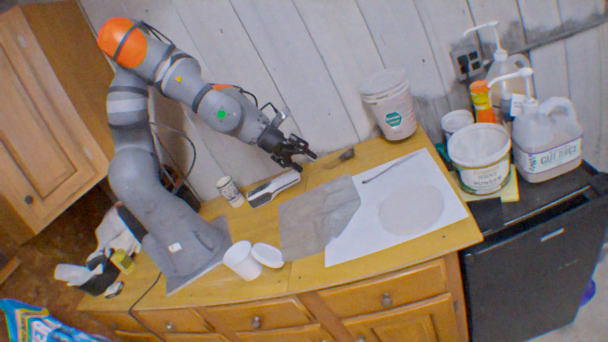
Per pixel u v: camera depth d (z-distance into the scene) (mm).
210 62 1038
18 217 757
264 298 682
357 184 906
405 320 715
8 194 717
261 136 806
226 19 952
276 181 1051
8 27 638
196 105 707
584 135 979
